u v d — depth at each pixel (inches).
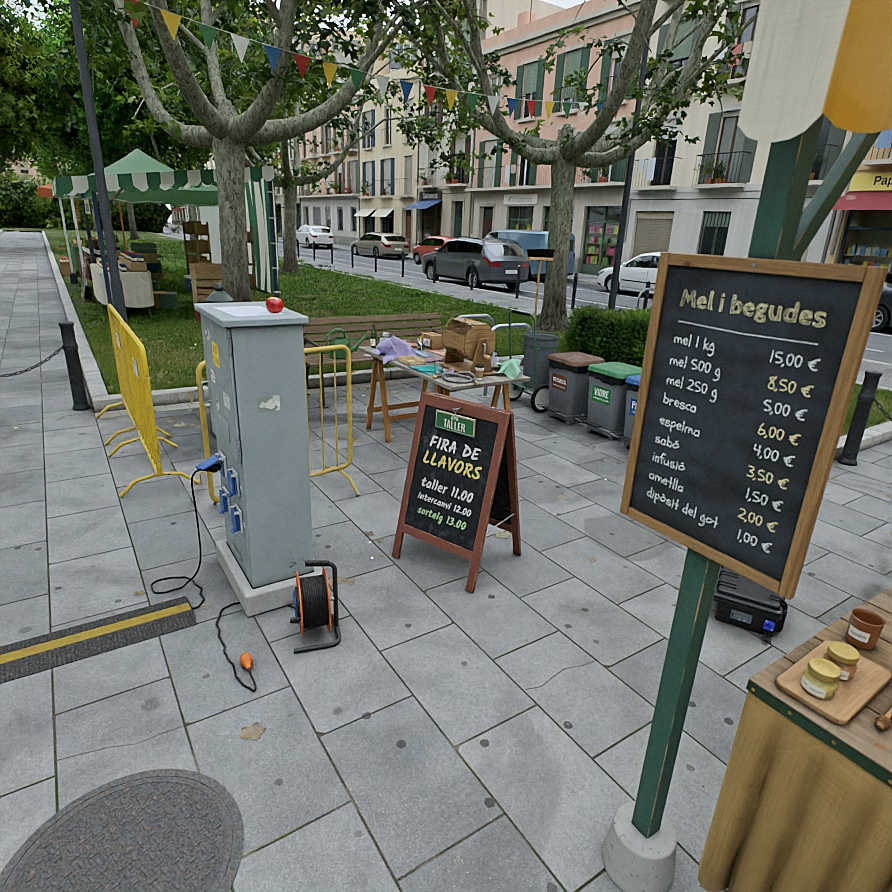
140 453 182.02
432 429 124.94
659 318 53.26
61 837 69.58
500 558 133.39
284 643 103.36
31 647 98.13
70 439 190.50
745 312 46.69
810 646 58.71
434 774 80.02
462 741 85.33
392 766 80.89
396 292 603.54
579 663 101.99
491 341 171.09
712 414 50.51
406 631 107.92
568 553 136.83
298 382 102.58
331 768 80.16
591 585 124.77
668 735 61.06
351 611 112.76
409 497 128.81
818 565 136.84
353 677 96.40
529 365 242.22
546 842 71.78
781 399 45.40
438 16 380.07
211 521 143.50
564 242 398.80
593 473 183.29
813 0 37.15
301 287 597.93
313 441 198.76
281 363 99.85
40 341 328.32
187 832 70.90
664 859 64.83
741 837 56.70
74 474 165.45
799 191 43.65
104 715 86.88
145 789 75.94
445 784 78.66
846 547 145.61
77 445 185.93
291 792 76.54
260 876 66.60
